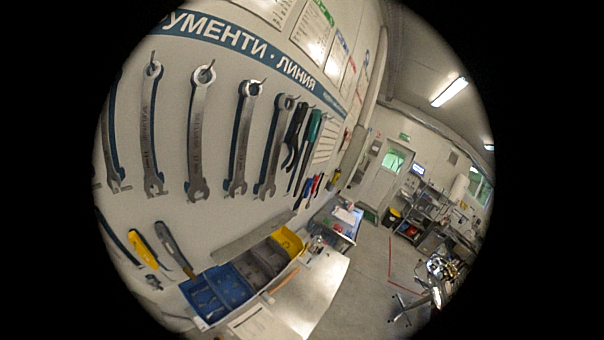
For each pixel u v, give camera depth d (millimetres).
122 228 62
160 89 74
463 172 1294
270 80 196
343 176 1069
